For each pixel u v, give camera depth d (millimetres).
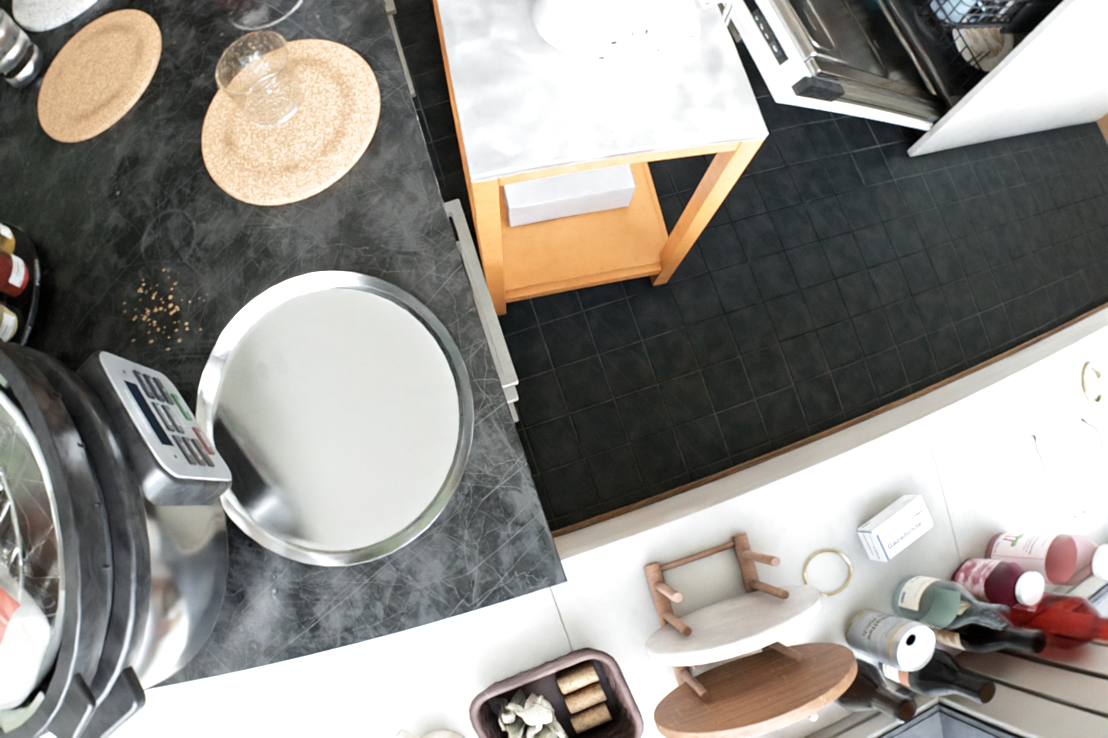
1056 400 898
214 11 698
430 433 637
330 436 632
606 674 786
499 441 641
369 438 634
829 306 1621
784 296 1618
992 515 866
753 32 1217
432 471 632
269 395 634
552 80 875
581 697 783
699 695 701
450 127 1640
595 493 1532
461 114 862
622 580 833
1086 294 1680
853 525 855
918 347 1619
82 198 656
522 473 638
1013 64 1184
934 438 878
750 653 826
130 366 495
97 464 400
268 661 599
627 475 1540
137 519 408
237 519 605
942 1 1111
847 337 1612
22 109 670
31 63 654
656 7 812
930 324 1630
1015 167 1725
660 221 1486
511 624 819
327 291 650
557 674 806
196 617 504
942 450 876
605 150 863
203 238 656
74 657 318
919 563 852
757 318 1606
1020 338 1642
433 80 1659
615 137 866
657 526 846
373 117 672
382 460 631
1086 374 908
